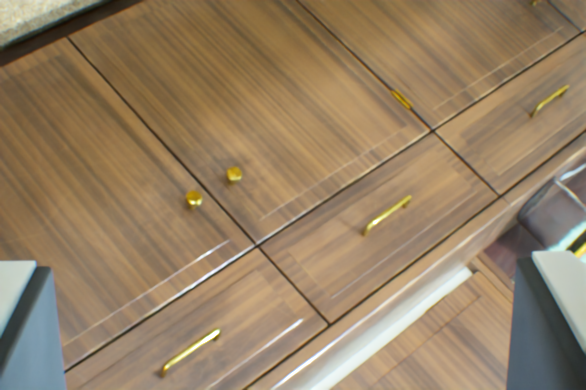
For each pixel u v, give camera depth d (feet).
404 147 5.966
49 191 5.181
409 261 5.509
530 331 0.368
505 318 6.109
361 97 6.088
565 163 6.220
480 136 6.157
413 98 6.199
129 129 5.535
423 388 5.694
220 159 5.569
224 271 5.186
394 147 5.938
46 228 5.056
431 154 5.974
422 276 5.486
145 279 5.039
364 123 5.978
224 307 5.064
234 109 5.791
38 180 5.201
